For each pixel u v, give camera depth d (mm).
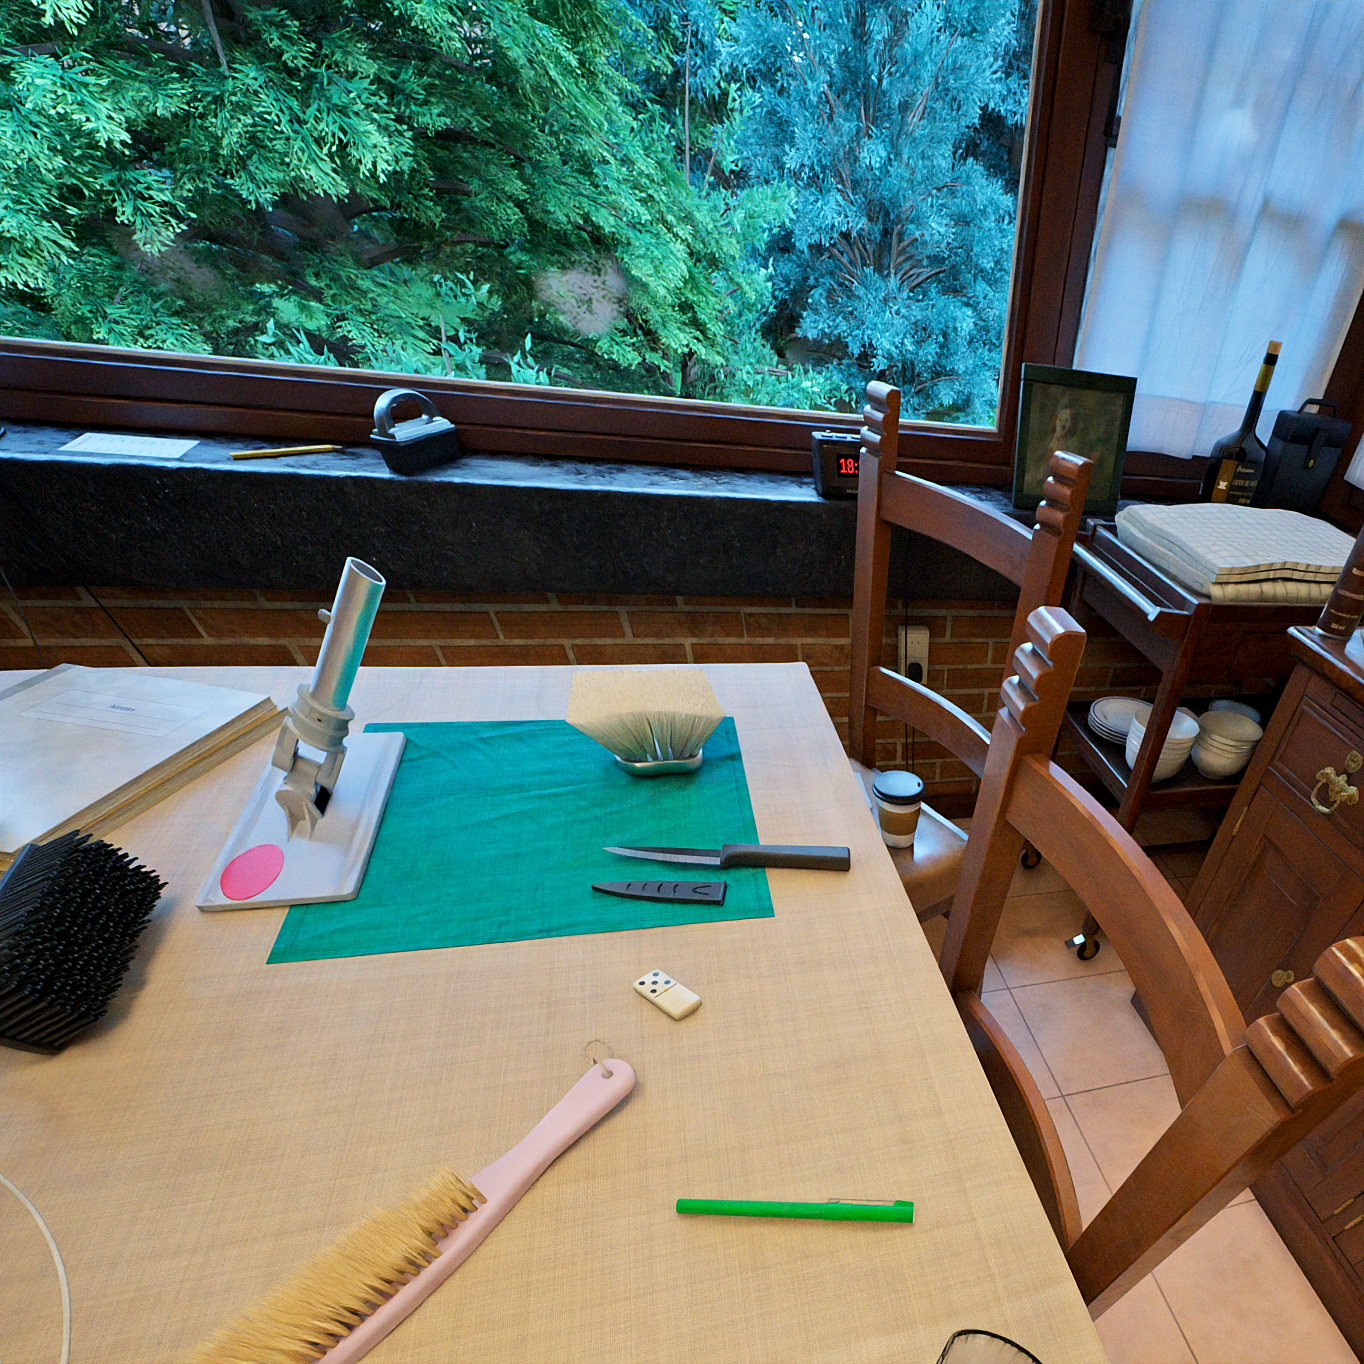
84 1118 365
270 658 1270
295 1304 298
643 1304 340
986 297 5455
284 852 496
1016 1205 394
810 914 533
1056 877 1906
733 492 1216
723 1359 329
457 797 570
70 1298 313
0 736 521
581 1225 361
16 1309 308
